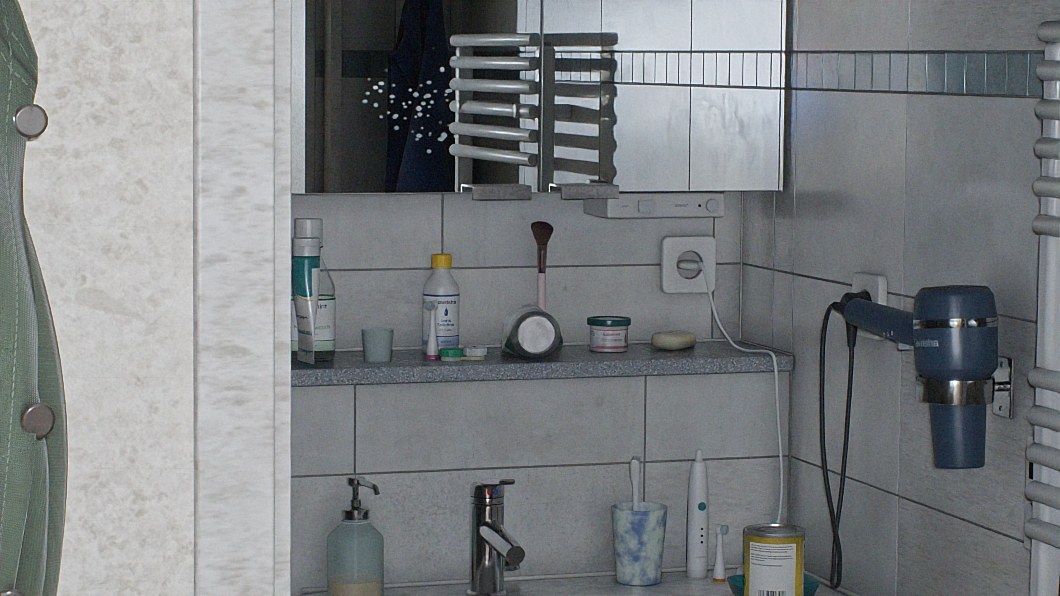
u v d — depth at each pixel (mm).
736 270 3670
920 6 3124
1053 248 2678
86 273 1454
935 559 3114
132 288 1462
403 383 3345
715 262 3648
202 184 1456
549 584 3386
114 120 1451
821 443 3155
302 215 3469
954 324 2868
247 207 1466
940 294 2878
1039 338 2700
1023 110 2888
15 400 1295
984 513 2993
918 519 3155
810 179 3441
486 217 3549
